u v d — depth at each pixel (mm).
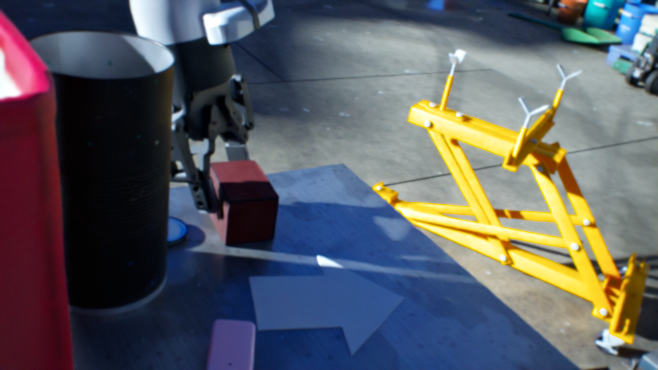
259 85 3324
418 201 2496
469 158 2941
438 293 580
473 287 597
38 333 194
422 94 3619
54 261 188
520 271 2176
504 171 2877
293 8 4883
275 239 613
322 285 560
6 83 188
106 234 449
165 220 492
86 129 403
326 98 3317
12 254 175
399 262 613
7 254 174
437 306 563
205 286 535
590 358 1835
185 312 504
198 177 556
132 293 488
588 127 3587
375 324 526
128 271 475
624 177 3042
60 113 398
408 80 3800
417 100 3517
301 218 654
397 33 4732
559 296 2083
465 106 3560
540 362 520
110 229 447
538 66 4564
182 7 506
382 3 5558
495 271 2151
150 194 455
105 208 437
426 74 3962
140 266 481
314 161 2654
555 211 1895
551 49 5084
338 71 3734
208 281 542
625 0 6118
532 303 2025
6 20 207
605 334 1835
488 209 2158
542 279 2088
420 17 5322
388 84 3676
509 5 6454
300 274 571
